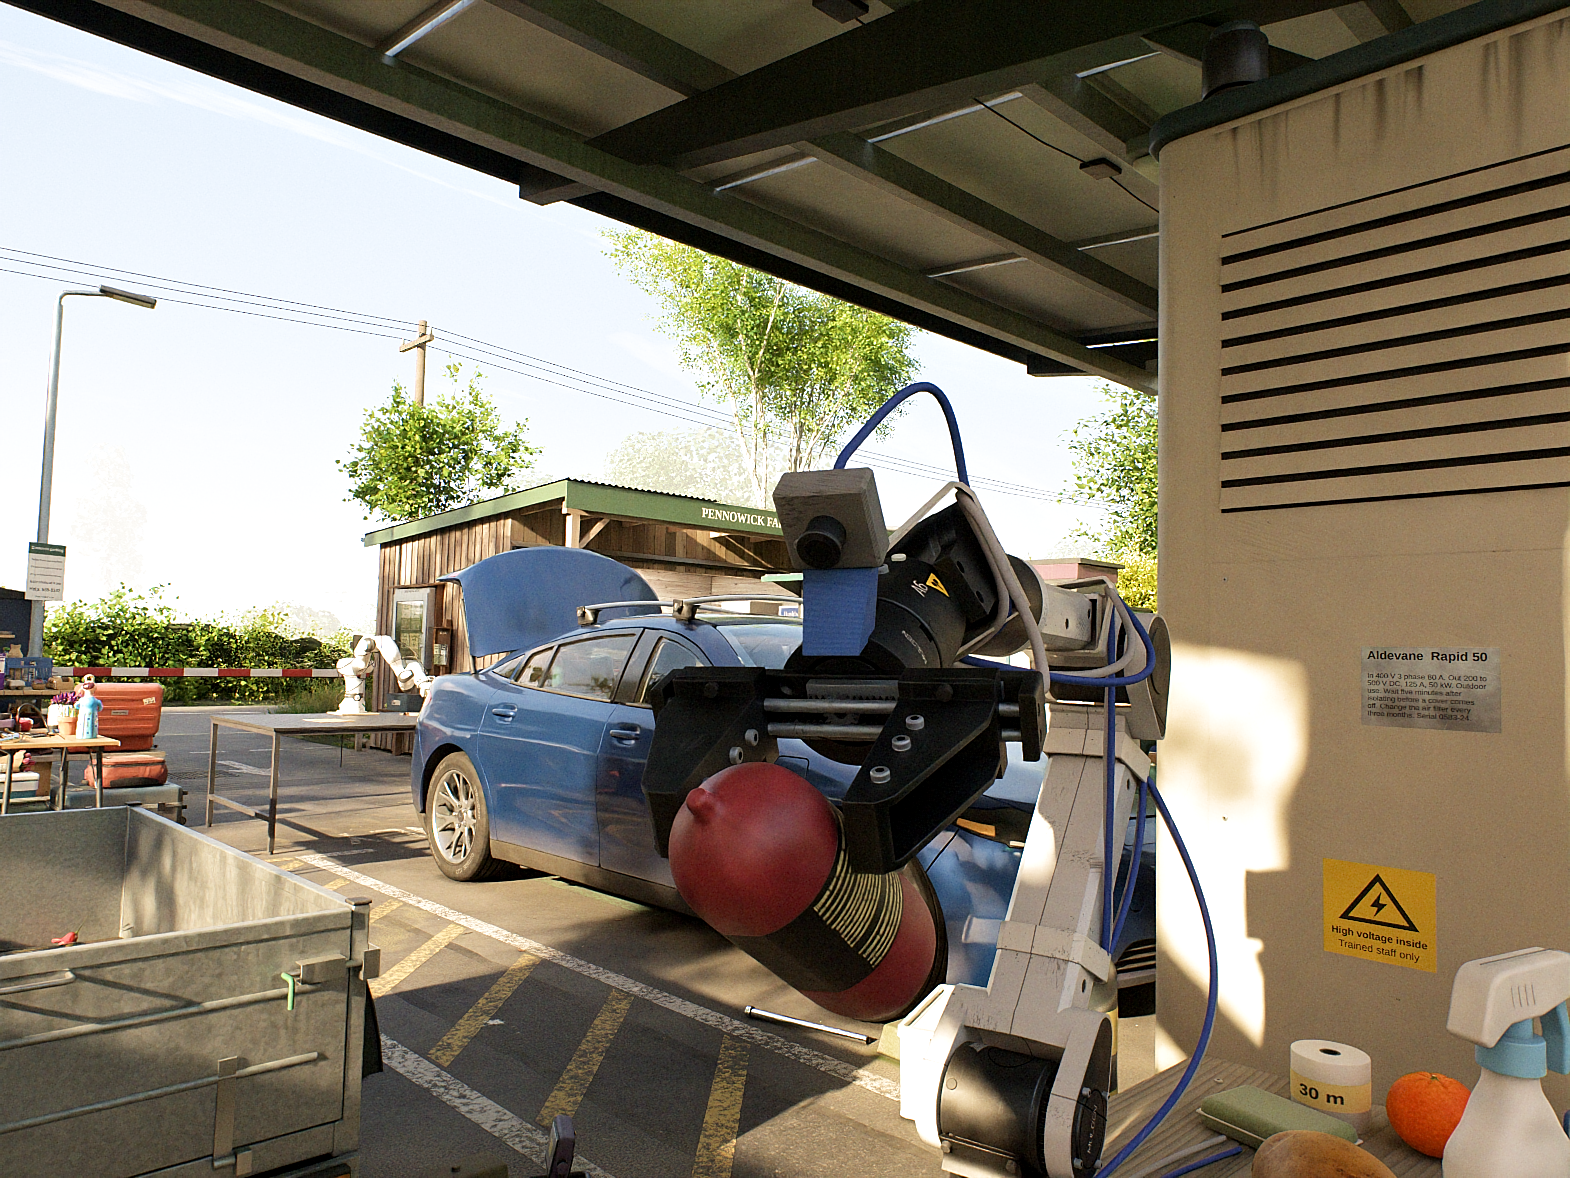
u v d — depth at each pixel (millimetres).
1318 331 1240
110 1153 1662
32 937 2864
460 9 2805
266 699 21518
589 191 3421
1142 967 3609
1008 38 2205
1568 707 1050
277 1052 1834
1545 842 1057
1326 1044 963
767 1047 3445
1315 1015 1197
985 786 368
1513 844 1076
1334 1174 700
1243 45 1366
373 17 2941
